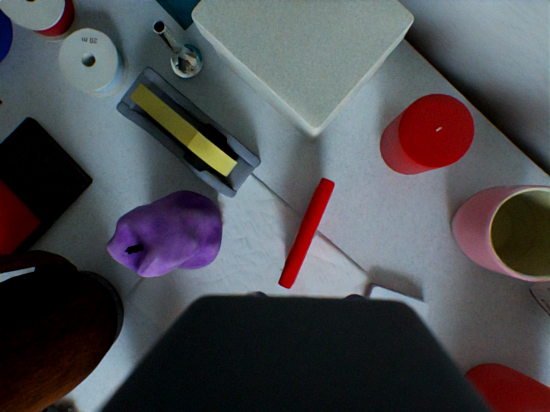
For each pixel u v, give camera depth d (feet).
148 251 0.931
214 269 1.304
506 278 1.218
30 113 1.356
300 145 1.270
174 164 1.312
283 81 0.978
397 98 1.239
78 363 1.040
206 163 1.130
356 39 0.959
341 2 0.961
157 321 1.326
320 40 0.967
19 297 0.982
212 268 1.305
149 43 1.312
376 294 1.206
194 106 1.189
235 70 1.241
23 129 1.347
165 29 1.035
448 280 1.234
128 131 1.324
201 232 1.151
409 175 1.239
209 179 1.151
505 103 1.192
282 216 1.279
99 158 1.336
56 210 1.343
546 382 1.215
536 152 1.268
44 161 1.344
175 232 0.966
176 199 1.197
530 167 1.206
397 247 1.247
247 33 0.984
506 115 1.235
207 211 1.181
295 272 1.013
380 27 0.953
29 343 0.900
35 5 1.260
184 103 1.194
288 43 0.975
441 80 1.225
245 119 1.286
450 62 1.249
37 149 1.346
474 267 1.226
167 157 1.313
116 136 1.329
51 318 0.985
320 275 1.271
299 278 1.278
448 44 1.186
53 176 1.342
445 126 0.990
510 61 1.043
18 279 1.070
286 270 1.011
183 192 1.223
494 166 1.215
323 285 1.271
